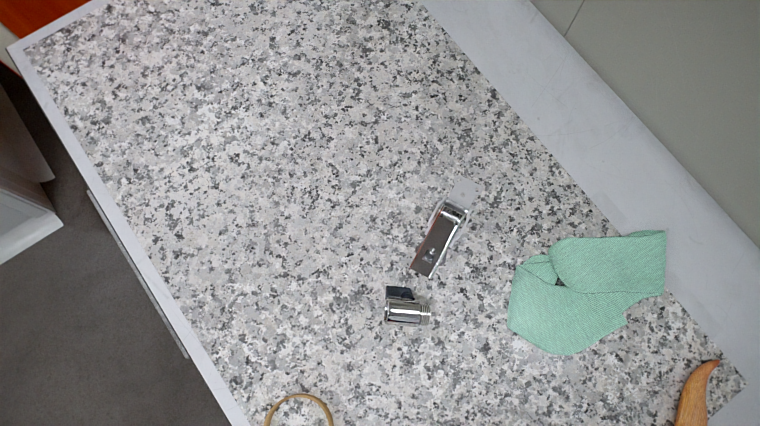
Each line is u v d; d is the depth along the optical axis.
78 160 0.733
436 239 0.678
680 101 0.669
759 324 0.676
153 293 0.683
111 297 1.425
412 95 0.762
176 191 0.720
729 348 0.668
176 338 0.725
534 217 0.713
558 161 0.736
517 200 0.719
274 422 0.641
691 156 0.710
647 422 0.643
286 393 0.650
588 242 0.700
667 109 0.696
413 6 0.802
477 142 0.742
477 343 0.667
